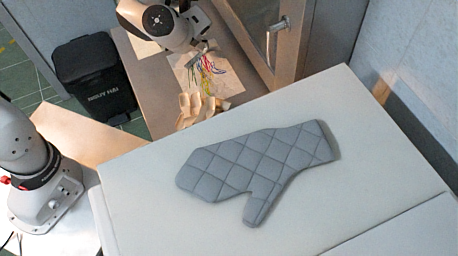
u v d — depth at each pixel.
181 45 0.886
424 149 0.725
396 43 0.680
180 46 0.888
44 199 0.918
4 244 0.939
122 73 1.909
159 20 0.783
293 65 0.790
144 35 0.842
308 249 0.529
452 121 0.625
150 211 0.576
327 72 0.691
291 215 0.556
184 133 0.645
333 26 0.722
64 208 0.972
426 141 0.710
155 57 1.159
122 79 1.926
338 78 0.682
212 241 0.545
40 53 1.940
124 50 1.185
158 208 0.578
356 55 0.818
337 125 0.630
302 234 0.540
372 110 0.641
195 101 1.021
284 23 0.727
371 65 0.780
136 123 2.140
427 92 0.654
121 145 1.069
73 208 0.980
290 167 0.583
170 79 1.109
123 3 0.832
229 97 1.058
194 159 0.601
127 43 1.200
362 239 0.522
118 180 0.608
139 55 1.168
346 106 0.649
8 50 2.531
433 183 0.565
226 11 1.109
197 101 1.020
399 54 0.684
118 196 0.593
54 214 0.965
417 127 0.719
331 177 0.583
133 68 1.142
